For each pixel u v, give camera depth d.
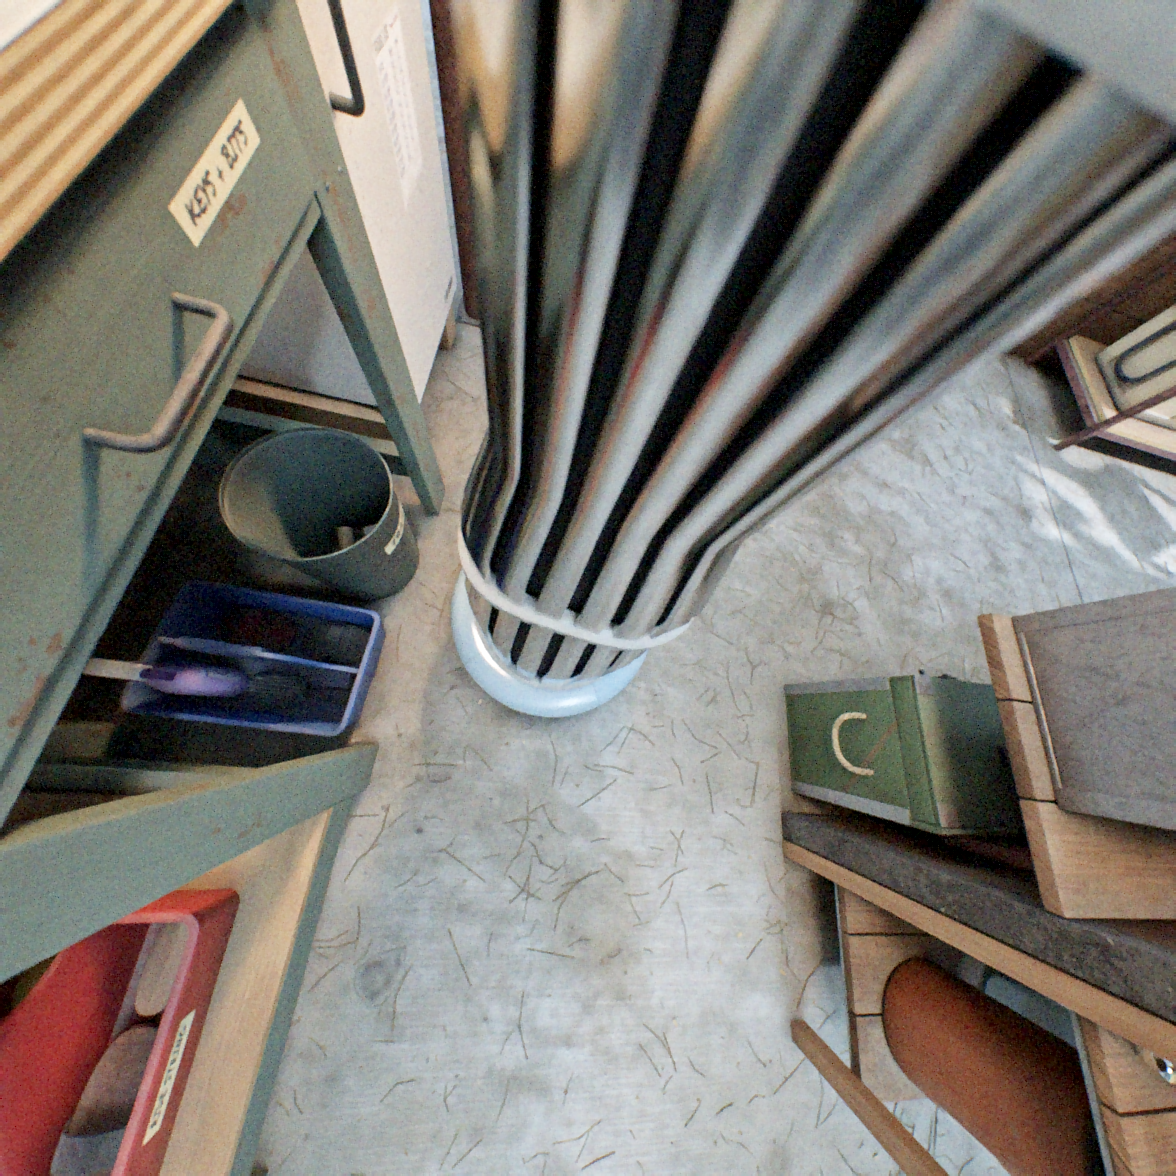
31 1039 0.441
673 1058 0.833
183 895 0.576
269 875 0.627
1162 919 0.548
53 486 0.220
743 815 1.018
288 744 0.847
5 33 0.165
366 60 0.547
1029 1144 0.567
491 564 0.350
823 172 0.101
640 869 0.927
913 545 1.449
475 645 0.766
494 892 0.850
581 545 0.276
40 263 0.203
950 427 1.716
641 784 0.984
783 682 1.159
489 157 0.109
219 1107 0.543
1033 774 0.563
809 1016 0.914
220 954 0.575
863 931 0.844
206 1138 0.533
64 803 0.599
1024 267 0.101
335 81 0.493
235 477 0.673
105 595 0.265
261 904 0.615
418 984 0.778
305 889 0.632
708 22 0.086
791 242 0.101
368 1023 0.745
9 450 0.200
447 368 1.226
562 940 0.852
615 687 0.810
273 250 0.348
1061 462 1.827
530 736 0.960
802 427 0.150
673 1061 0.831
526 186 0.111
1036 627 0.612
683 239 0.105
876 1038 0.788
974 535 1.541
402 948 0.788
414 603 0.993
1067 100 0.072
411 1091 0.731
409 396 0.731
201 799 0.378
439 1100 0.735
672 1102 0.811
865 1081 0.761
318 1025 0.729
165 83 0.252
